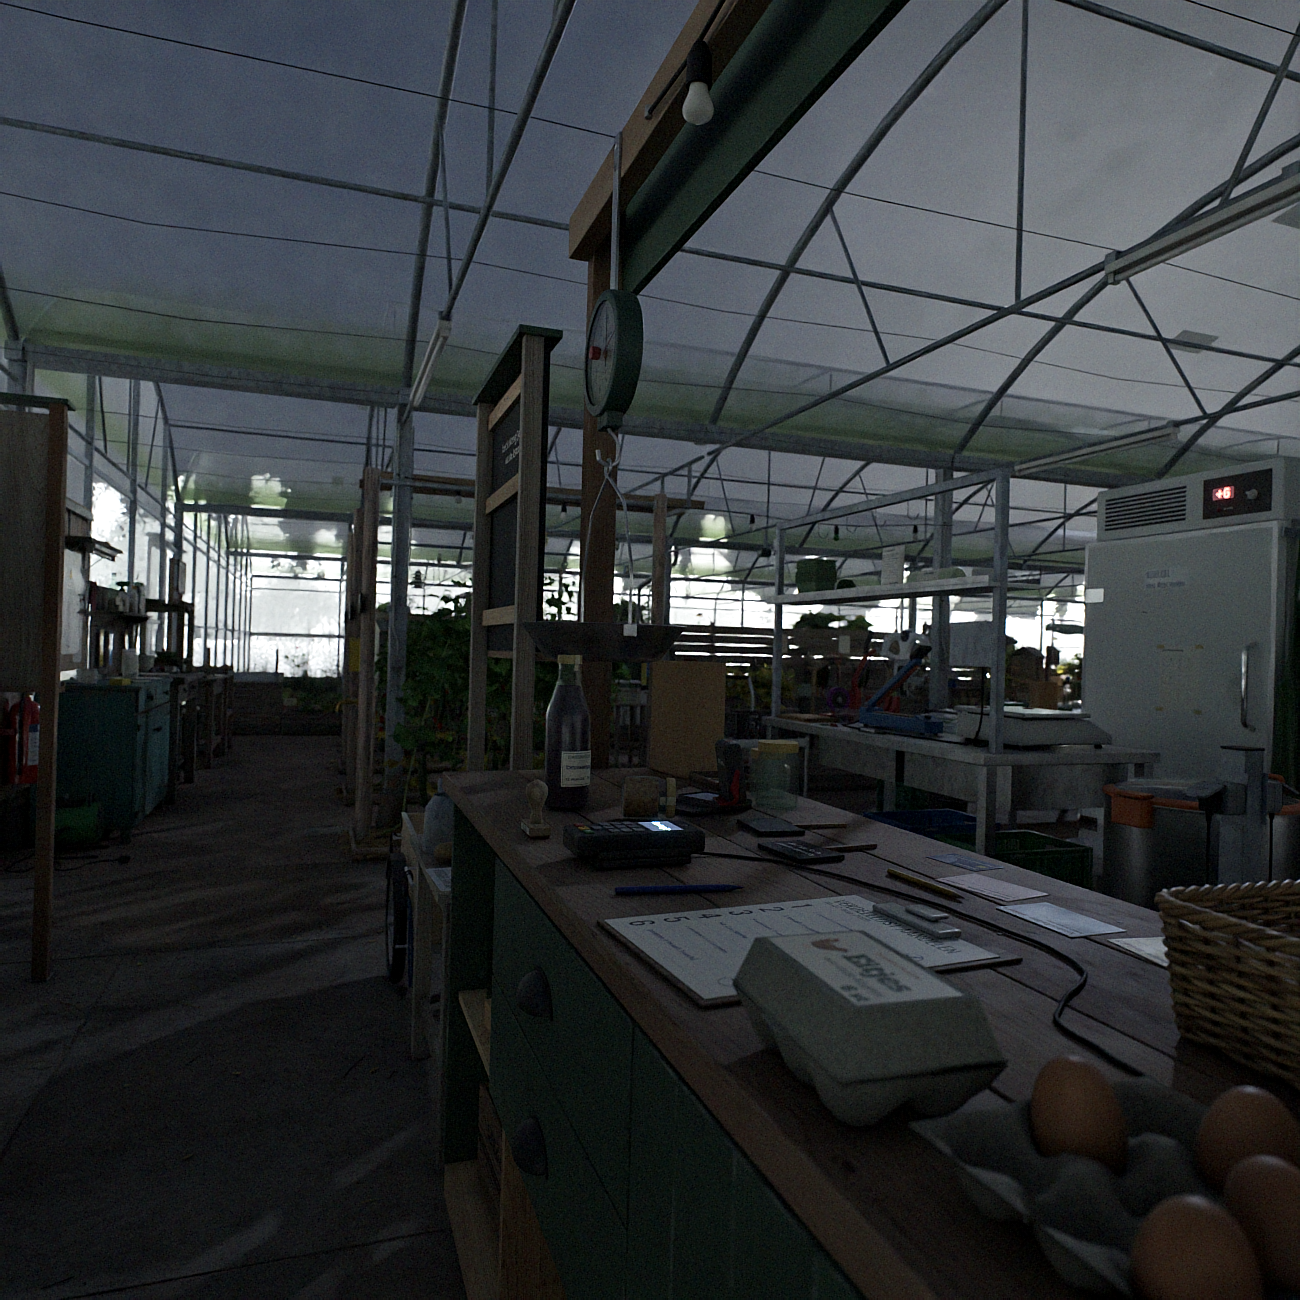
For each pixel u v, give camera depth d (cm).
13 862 463.6
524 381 206.0
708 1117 60.2
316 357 530.9
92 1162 203.0
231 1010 287.9
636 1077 73.4
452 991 187.2
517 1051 115.0
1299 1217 35.3
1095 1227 40.9
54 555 307.9
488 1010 168.7
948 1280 39.1
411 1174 201.9
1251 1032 59.6
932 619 704.6
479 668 265.6
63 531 311.9
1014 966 79.4
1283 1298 34.0
